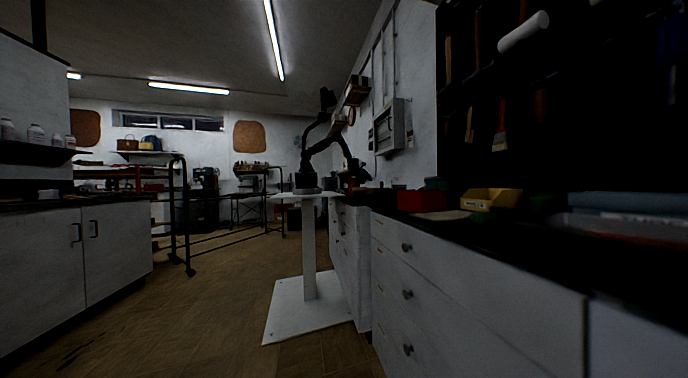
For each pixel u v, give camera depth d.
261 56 2.086
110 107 3.052
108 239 1.183
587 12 0.410
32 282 0.849
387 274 0.609
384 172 1.512
